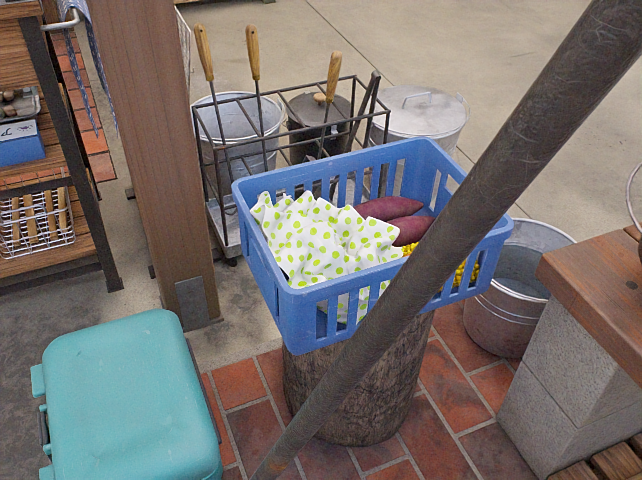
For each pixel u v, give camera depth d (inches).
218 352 52.14
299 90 86.32
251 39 52.66
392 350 36.77
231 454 44.76
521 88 87.94
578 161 74.45
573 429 38.19
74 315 54.90
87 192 48.94
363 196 65.43
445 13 107.91
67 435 33.59
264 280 34.31
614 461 43.06
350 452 45.11
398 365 38.43
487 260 34.42
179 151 41.05
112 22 33.69
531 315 46.35
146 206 42.97
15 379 49.76
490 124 80.45
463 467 44.33
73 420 34.28
